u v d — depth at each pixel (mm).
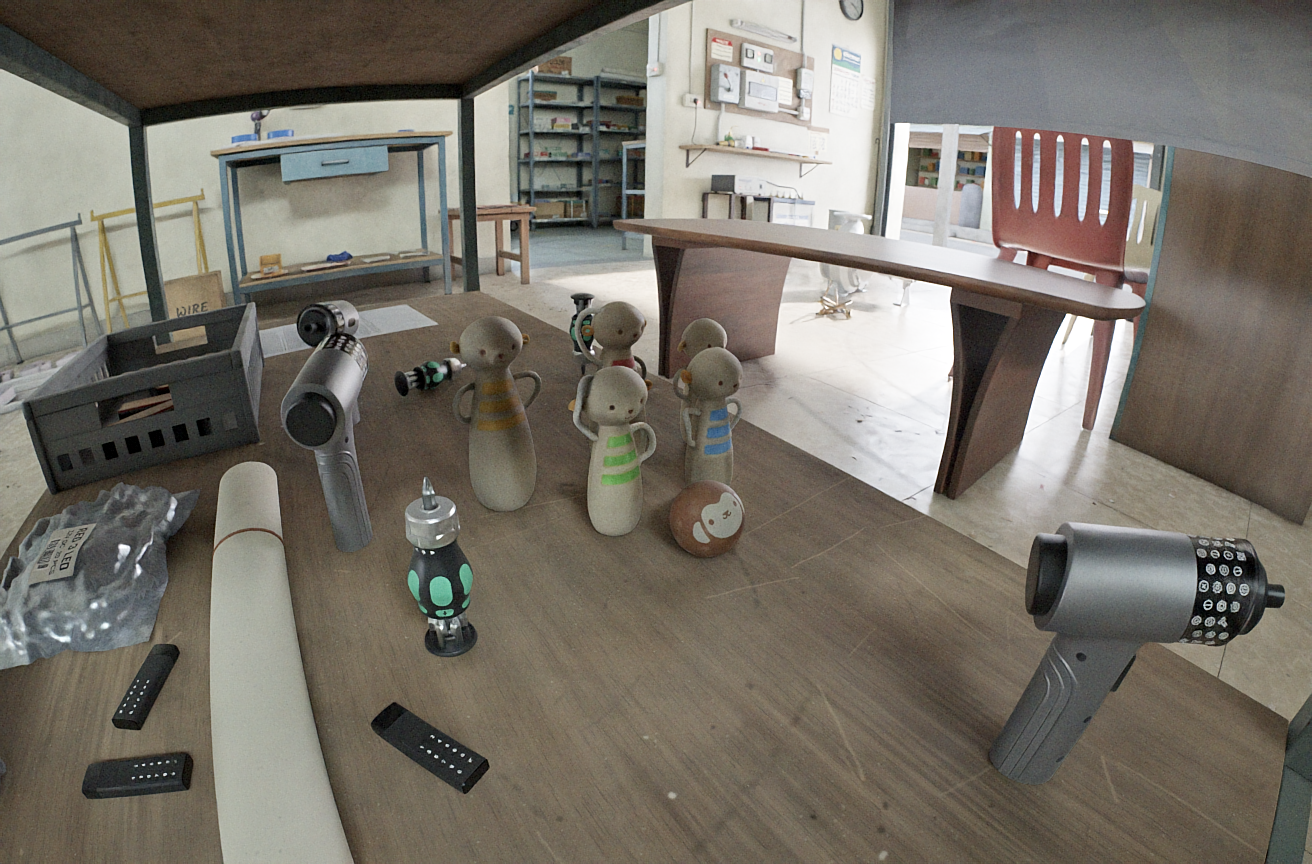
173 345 1103
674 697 331
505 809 255
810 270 3835
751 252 1535
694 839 245
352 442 432
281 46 750
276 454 606
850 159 4667
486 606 400
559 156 6438
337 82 1108
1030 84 387
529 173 6663
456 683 331
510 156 6447
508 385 479
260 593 329
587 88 6616
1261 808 195
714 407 507
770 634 383
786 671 351
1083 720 231
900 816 250
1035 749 247
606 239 5439
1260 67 225
